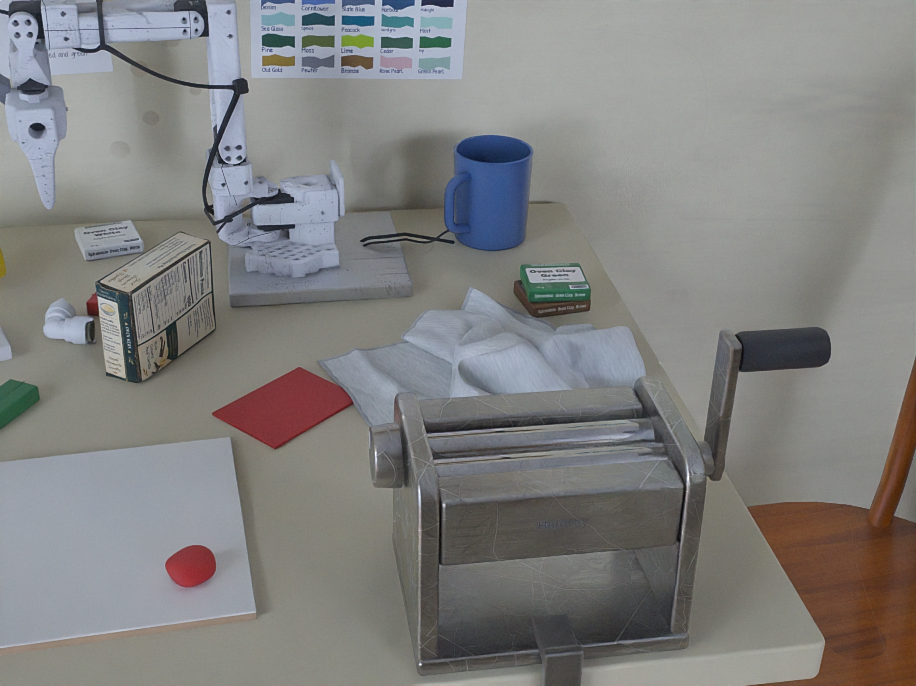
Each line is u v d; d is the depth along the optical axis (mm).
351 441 974
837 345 1570
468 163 1234
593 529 736
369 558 854
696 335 1526
